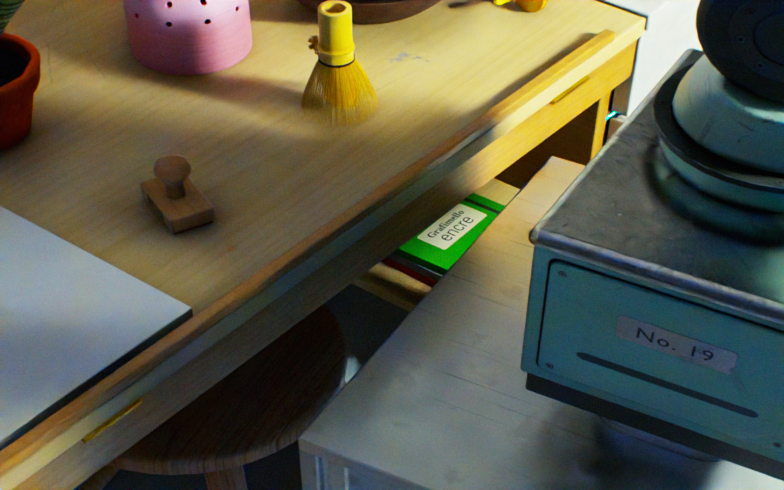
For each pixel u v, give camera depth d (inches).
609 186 37.02
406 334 45.39
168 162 41.48
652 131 38.78
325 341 55.12
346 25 43.96
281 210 43.23
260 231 42.51
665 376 37.30
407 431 42.37
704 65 36.81
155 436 51.55
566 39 50.20
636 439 42.16
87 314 39.27
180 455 50.86
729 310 34.60
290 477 71.20
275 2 51.95
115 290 39.99
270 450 51.81
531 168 60.46
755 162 35.30
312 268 42.11
